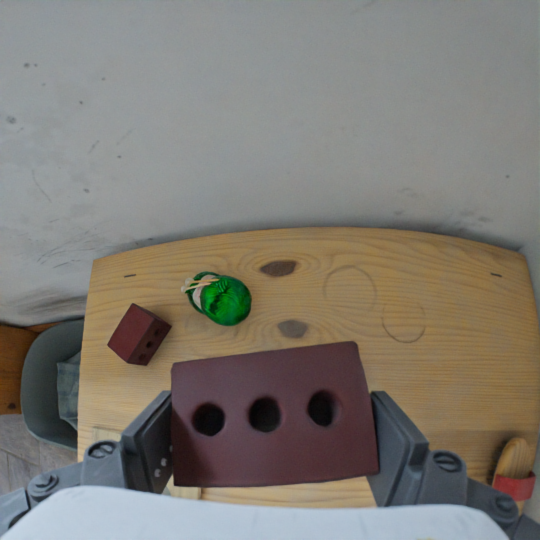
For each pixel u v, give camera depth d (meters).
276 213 0.328
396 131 0.136
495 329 0.212
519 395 0.191
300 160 0.218
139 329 0.349
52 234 0.391
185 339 0.381
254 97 0.146
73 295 0.748
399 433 0.062
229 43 0.090
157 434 0.091
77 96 0.137
